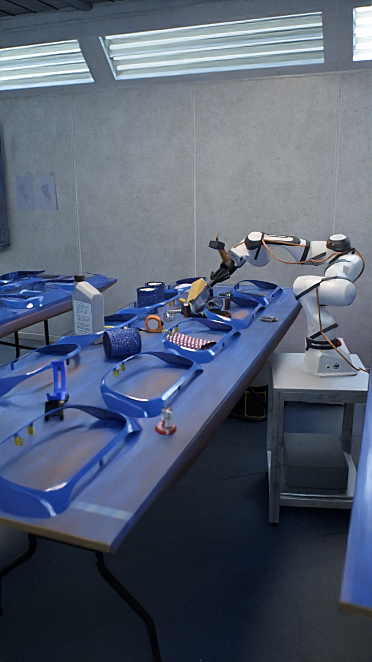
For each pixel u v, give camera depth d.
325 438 2.432
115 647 1.651
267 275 3.989
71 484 1.100
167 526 2.231
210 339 2.180
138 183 4.163
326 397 2.043
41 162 4.415
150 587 1.896
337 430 3.060
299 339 4.027
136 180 4.162
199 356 1.907
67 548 2.103
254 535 2.168
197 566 1.997
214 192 3.970
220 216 4.000
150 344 2.124
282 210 3.830
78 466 1.224
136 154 4.108
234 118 3.784
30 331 4.897
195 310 2.547
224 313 2.521
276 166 3.767
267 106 3.686
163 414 1.362
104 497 1.103
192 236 4.118
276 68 3.557
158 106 3.953
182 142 3.959
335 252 2.342
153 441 1.337
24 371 1.839
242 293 2.800
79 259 4.516
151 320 2.274
